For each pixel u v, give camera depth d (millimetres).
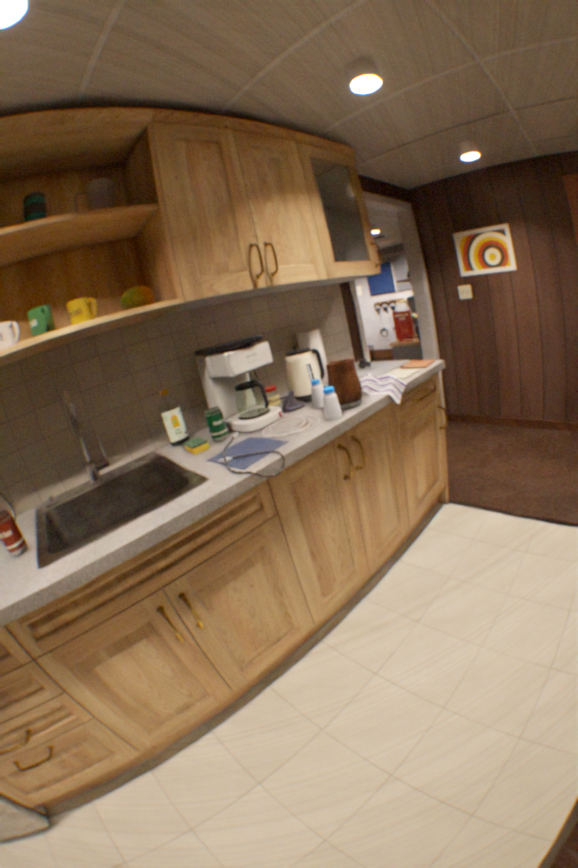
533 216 1981
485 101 1092
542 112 1095
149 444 1296
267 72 842
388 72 908
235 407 1387
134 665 702
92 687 607
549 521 1536
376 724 842
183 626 815
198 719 898
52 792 402
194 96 886
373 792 593
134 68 617
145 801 556
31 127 569
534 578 1237
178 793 612
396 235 4984
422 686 945
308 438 1079
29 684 485
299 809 566
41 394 983
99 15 340
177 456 1181
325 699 985
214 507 839
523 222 2060
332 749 777
